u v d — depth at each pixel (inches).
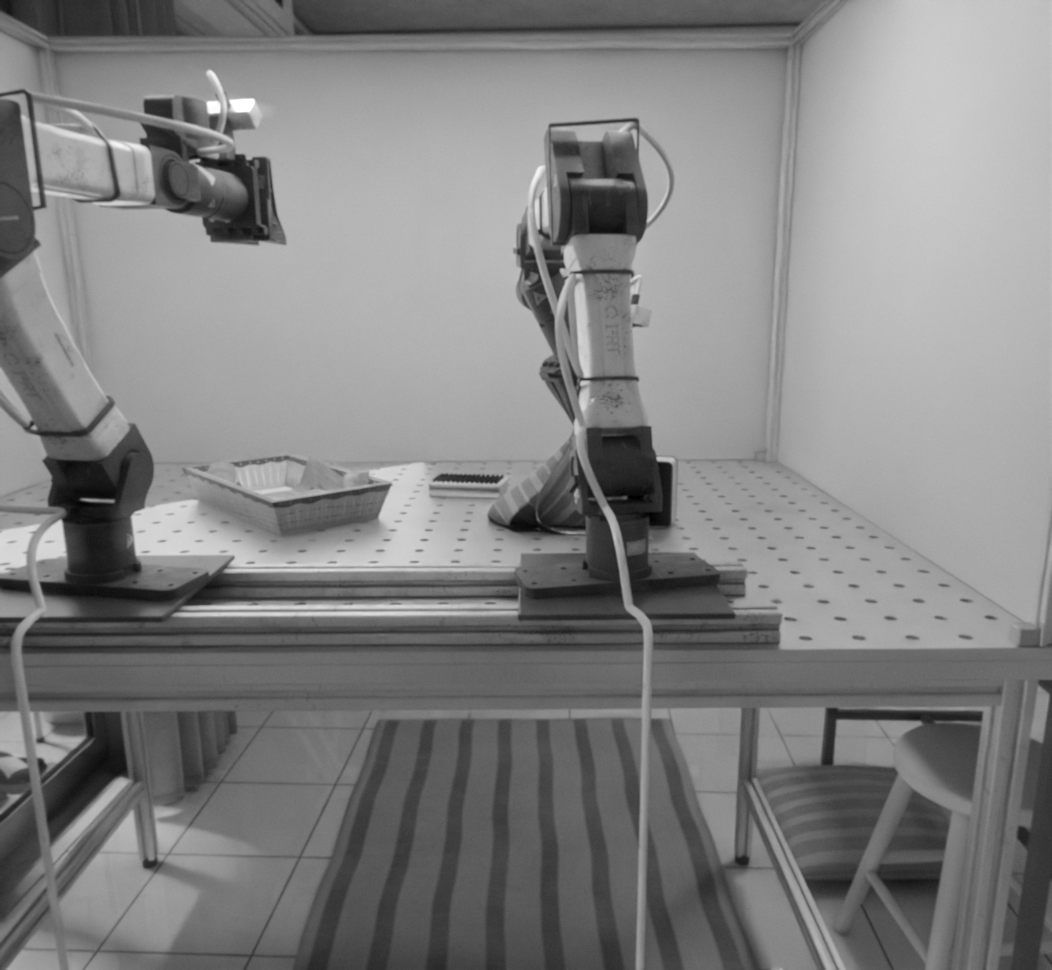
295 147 62.96
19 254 27.44
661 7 136.46
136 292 65.26
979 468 36.92
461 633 31.60
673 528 47.86
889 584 38.22
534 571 34.38
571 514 47.11
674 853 76.00
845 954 64.46
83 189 31.30
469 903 69.93
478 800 84.42
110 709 32.13
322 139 62.84
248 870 74.39
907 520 44.03
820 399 57.24
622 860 75.22
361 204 63.86
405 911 69.05
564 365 31.19
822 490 56.93
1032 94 32.90
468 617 31.42
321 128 62.67
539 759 91.93
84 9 68.18
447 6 135.41
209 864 75.21
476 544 44.92
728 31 145.04
